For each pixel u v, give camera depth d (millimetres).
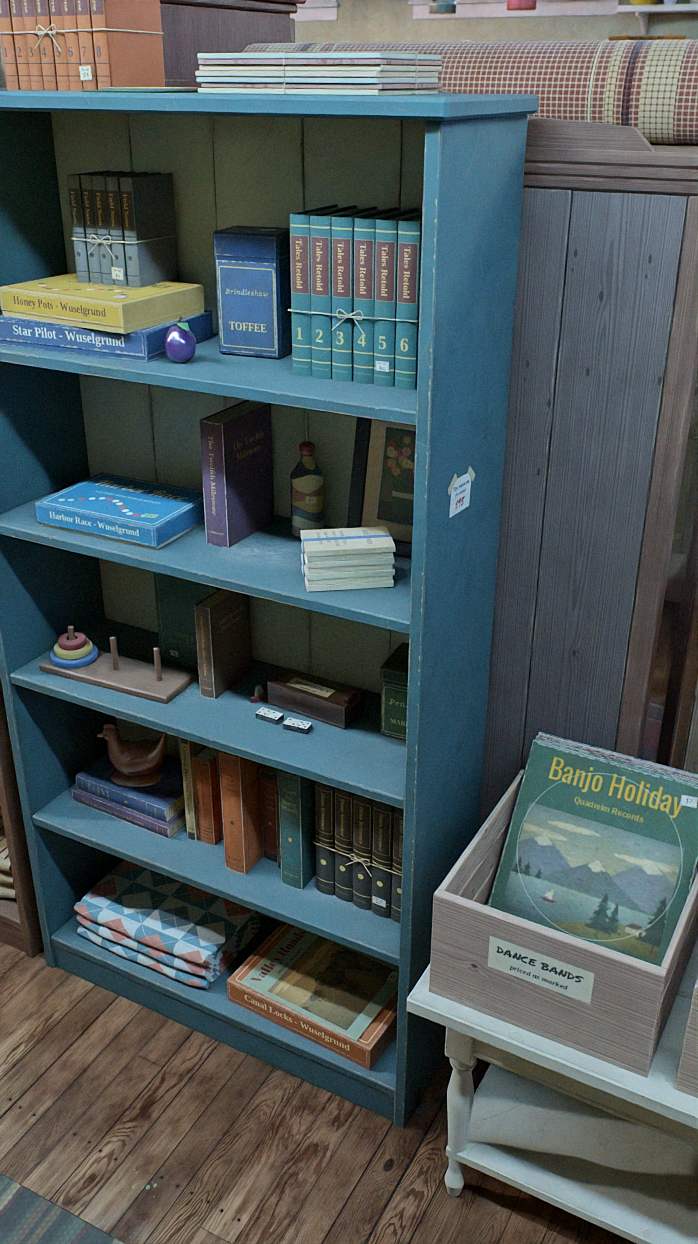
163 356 1757
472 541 1715
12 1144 2056
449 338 1463
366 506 1856
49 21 1643
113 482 2037
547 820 1866
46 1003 2368
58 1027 2308
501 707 2001
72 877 2449
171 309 1776
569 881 1831
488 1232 1903
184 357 1700
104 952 2381
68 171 1937
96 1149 2047
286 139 1715
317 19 8078
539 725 1978
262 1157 2033
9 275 1907
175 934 2290
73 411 2124
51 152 1931
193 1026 2298
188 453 2060
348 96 1331
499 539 1866
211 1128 2089
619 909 1791
